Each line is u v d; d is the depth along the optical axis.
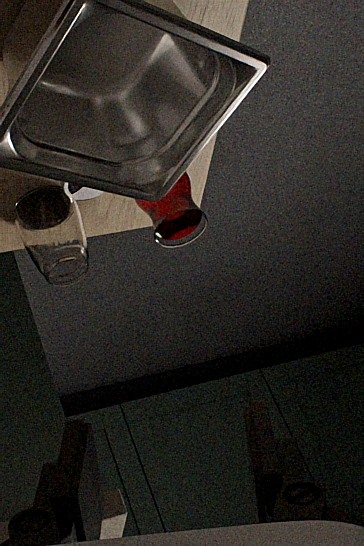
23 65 0.576
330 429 2.656
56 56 0.655
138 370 2.682
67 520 0.211
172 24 0.545
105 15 0.641
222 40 0.575
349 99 1.987
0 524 1.025
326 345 2.922
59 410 1.145
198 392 2.661
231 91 0.620
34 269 2.071
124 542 0.171
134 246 2.145
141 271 2.245
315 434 2.636
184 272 2.325
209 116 0.637
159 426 2.570
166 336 2.573
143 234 2.118
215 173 2.027
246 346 2.822
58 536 0.198
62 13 0.511
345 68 1.895
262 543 0.166
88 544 0.172
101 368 2.585
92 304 2.287
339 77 1.912
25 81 0.540
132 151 0.673
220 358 2.818
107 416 2.556
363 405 2.734
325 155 2.129
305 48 1.799
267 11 1.678
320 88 1.919
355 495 2.521
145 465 2.471
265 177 2.112
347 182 2.261
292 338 2.899
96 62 0.674
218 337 2.699
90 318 2.339
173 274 2.313
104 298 2.284
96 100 0.697
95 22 0.643
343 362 2.824
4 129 0.565
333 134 2.072
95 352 2.496
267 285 2.547
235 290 2.502
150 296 2.360
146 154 0.671
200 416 2.615
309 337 2.933
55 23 0.516
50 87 0.667
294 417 2.655
